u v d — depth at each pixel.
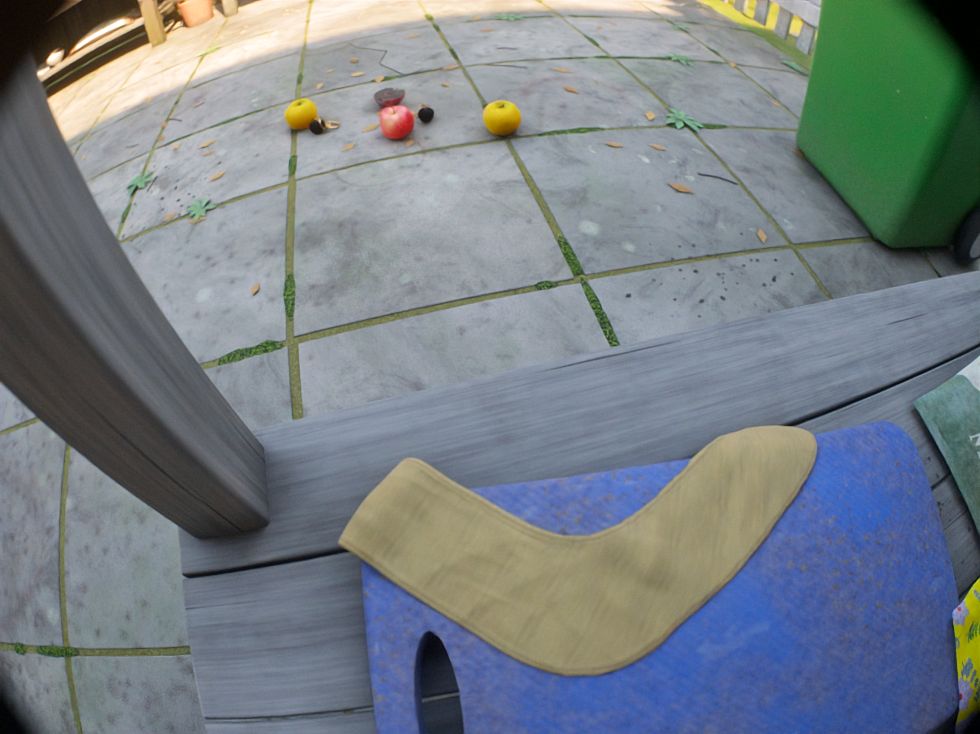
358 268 0.777
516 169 0.904
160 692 0.450
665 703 0.230
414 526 0.280
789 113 1.115
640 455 0.336
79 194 0.139
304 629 0.278
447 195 0.865
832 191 0.924
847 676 0.224
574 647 0.248
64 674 0.435
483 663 0.246
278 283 0.768
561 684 0.239
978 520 0.283
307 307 0.739
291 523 0.313
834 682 0.224
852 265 0.800
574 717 0.229
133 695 0.441
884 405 0.353
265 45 1.397
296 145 0.986
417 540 0.277
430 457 0.337
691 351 0.379
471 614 0.258
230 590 0.288
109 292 0.164
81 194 0.141
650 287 0.754
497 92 1.077
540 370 0.371
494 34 1.302
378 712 0.232
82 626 0.478
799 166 0.965
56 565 0.517
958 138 0.529
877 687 0.216
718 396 0.359
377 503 0.282
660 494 0.291
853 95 0.717
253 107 1.112
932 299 0.419
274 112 1.082
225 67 1.322
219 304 0.750
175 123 1.126
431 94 1.077
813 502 0.285
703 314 0.728
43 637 0.456
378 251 0.795
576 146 0.949
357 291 0.753
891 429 0.310
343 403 0.656
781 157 0.977
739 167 0.938
